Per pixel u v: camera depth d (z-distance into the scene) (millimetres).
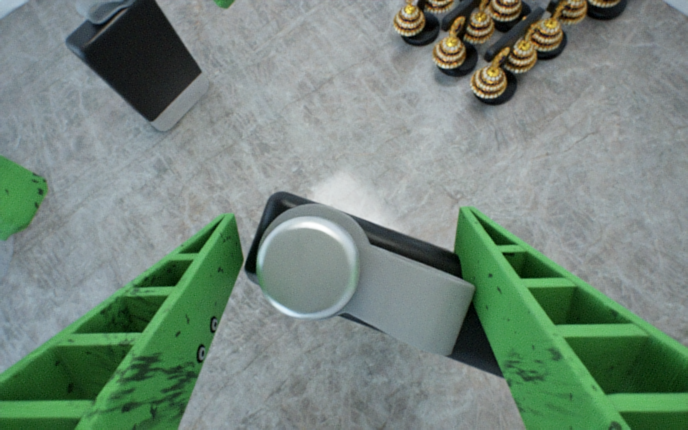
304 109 444
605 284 350
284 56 472
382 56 457
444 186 396
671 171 378
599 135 397
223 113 454
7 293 407
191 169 433
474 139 410
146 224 417
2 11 539
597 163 388
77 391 63
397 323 84
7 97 495
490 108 420
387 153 415
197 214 414
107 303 67
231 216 100
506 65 397
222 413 347
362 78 450
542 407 58
